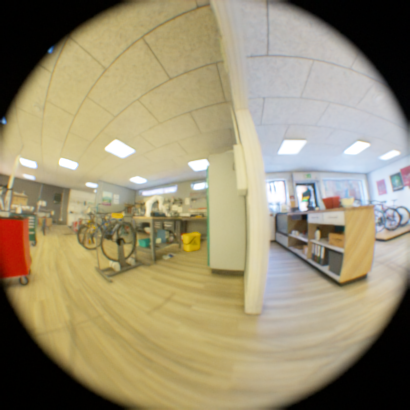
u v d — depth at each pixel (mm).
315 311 420
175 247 2950
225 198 1552
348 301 301
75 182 3476
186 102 1214
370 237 420
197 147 2424
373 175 1572
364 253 431
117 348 230
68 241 1787
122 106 1045
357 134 848
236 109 904
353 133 895
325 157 2067
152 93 979
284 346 264
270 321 507
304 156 2313
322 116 967
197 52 524
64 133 972
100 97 754
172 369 201
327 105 738
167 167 3424
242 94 701
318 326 283
